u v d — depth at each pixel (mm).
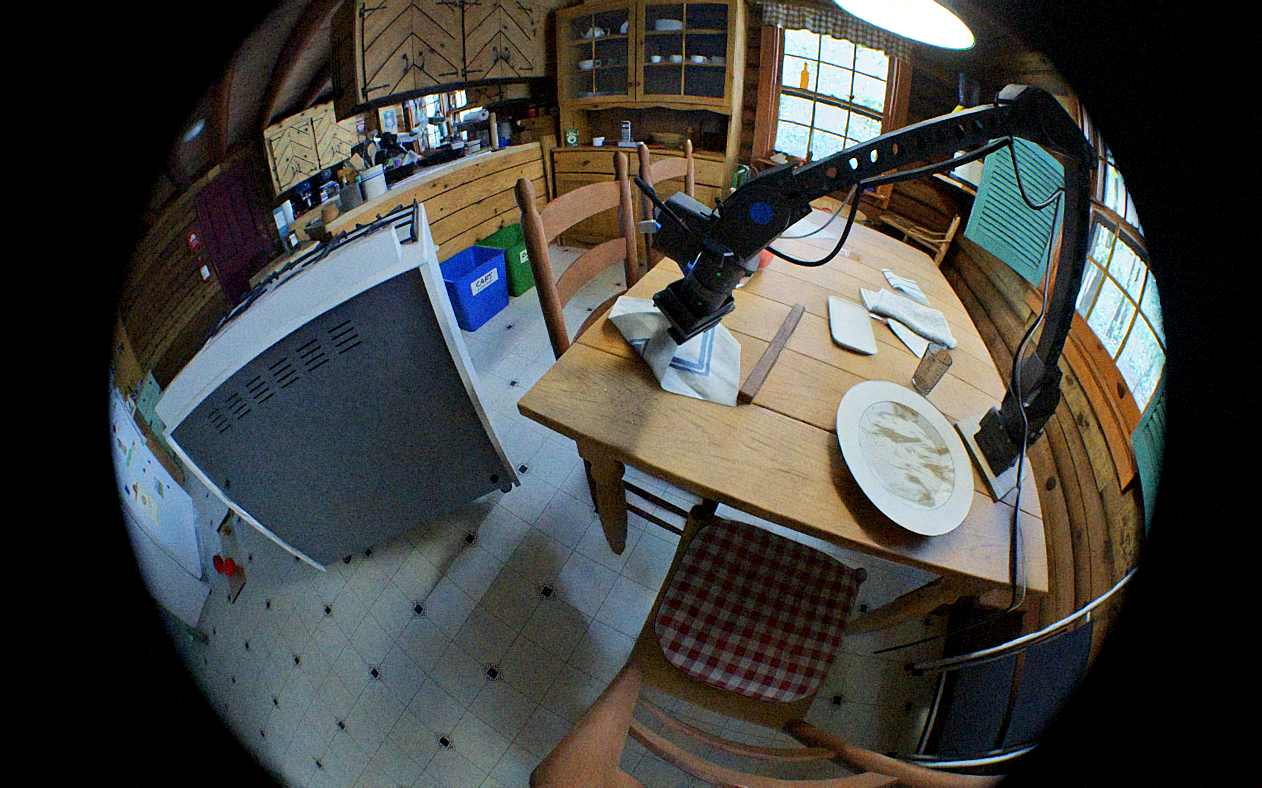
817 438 414
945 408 448
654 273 708
